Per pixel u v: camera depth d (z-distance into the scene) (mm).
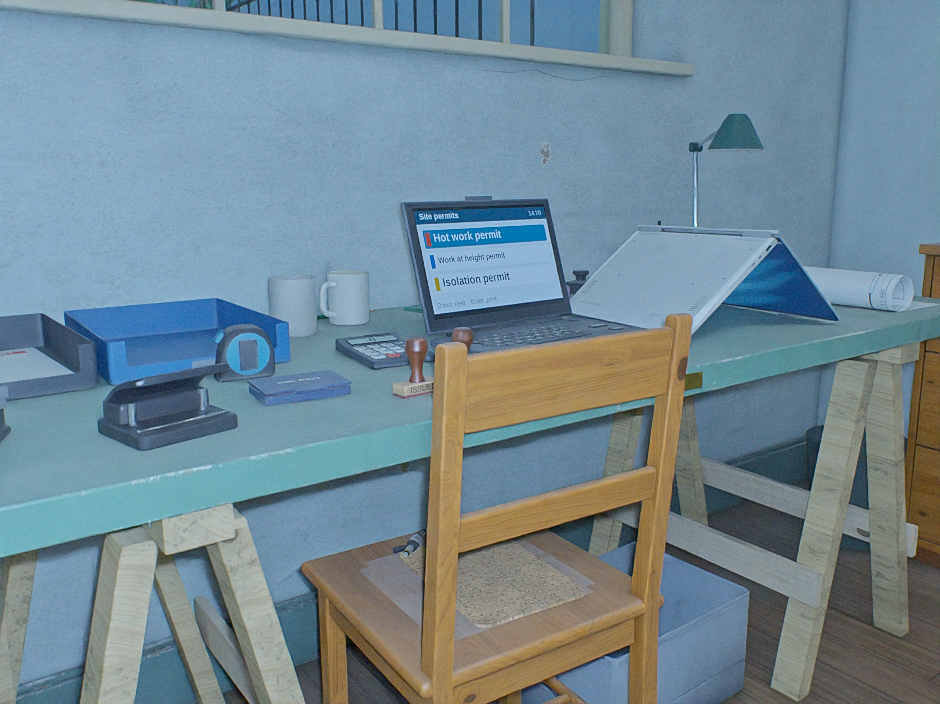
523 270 1473
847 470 1625
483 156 1889
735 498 2646
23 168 1356
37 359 1222
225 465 797
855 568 2215
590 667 1464
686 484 2283
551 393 961
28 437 878
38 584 1469
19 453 826
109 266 1457
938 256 2103
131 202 1462
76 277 1428
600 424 2253
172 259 1518
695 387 1197
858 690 1688
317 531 1786
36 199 1374
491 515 961
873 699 1659
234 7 4091
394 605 1148
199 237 1541
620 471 2083
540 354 936
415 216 1350
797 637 1665
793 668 1665
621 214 2176
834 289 1719
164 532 792
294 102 1608
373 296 1777
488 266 1426
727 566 1783
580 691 1494
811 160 2635
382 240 1769
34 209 1375
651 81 2165
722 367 1229
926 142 2487
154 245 1496
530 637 1067
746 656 1811
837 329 1468
